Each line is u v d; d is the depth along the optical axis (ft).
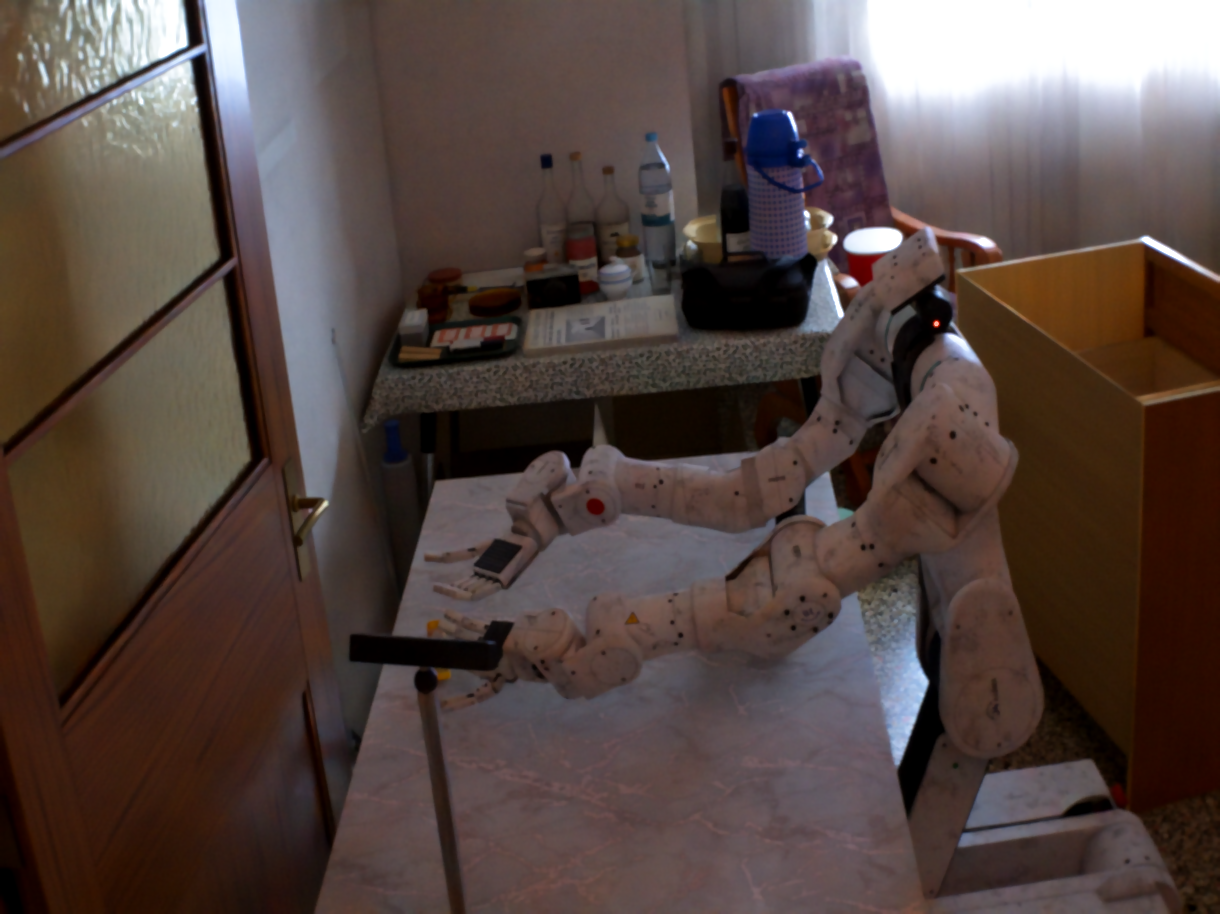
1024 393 11.636
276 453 7.893
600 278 13.413
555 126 14.490
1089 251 12.716
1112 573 10.629
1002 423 12.116
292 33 11.259
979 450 6.788
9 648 5.435
